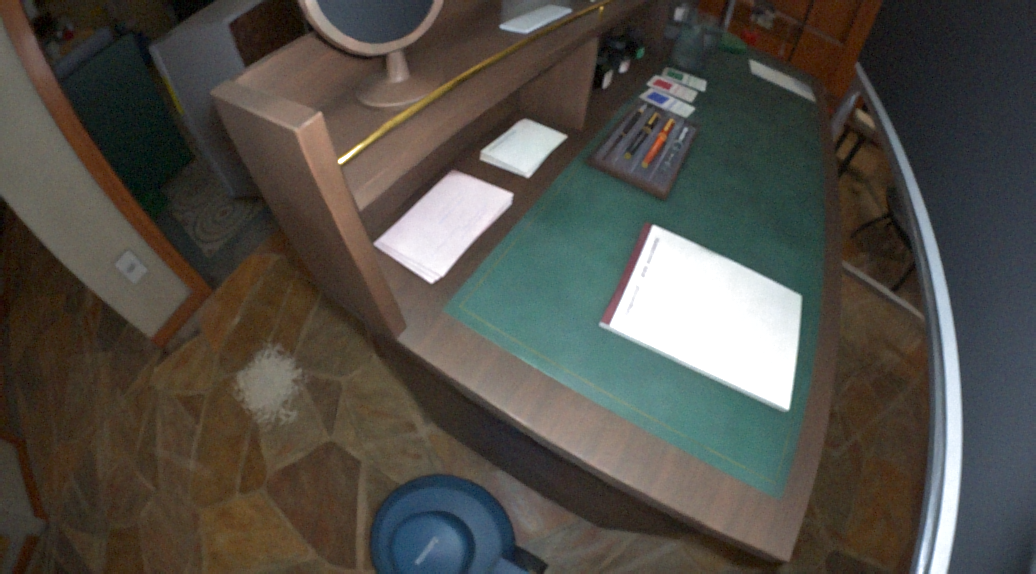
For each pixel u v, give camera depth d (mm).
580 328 361
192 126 1201
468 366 339
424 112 269
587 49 436
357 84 300
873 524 792
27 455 713
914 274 1404
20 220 1619
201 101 1103
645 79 656
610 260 407
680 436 302
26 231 1530
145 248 937
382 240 413
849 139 1887
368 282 273
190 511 817
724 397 321
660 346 343
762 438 297
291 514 870
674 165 496
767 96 673
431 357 342
